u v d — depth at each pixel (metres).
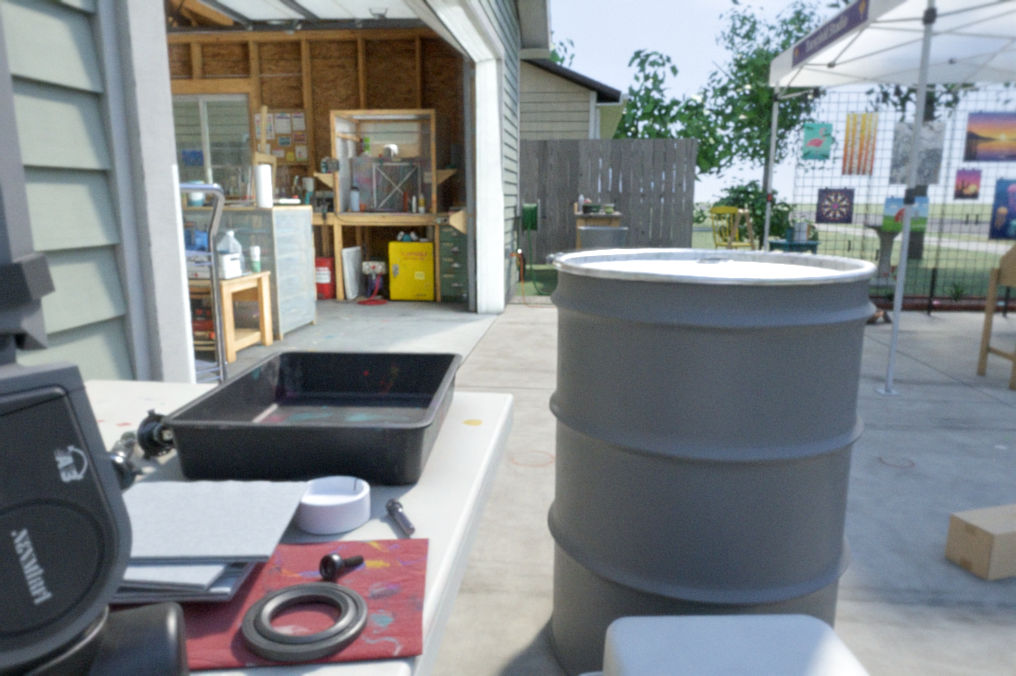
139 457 0.692
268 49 7.543
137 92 1.118
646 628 1.021
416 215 6.710
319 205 7.165
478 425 0.791
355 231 7.818
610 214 7.941
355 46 7.434
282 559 0.492
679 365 1.212
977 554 1.887
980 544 1.877
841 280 1.190
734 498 1.236
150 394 0.914
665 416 1.238
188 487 0.538
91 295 1.071
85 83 1.043
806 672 0.927
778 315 1.171
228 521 0.478
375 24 5.890
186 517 0.483
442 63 7.367
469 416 0.824
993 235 5.906
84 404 0.219
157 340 1.193
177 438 0.616
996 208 5.865
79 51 1.036
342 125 7.609
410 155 7.541
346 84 7.520
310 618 0.423
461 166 7.118
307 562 0.488
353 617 0.413
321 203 6.740
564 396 1.434
